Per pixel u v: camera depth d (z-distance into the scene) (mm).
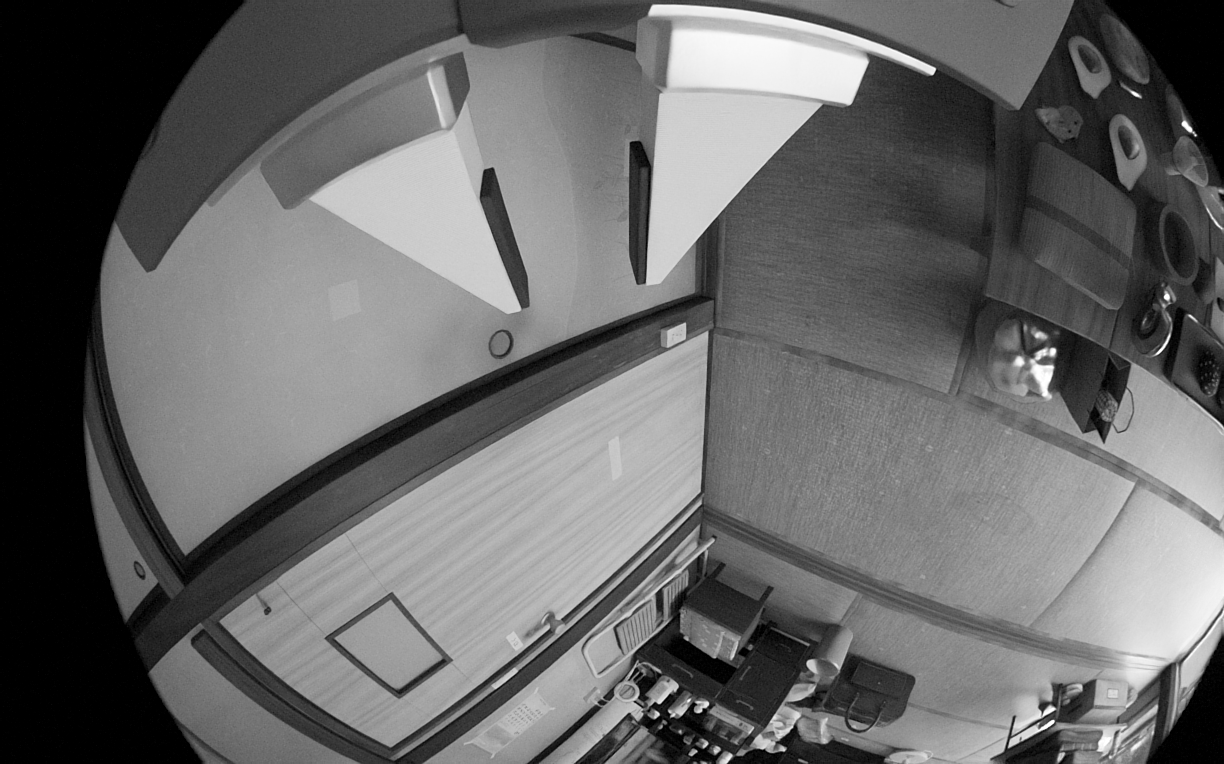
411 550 688
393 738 631
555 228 822
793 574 1704
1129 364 407
